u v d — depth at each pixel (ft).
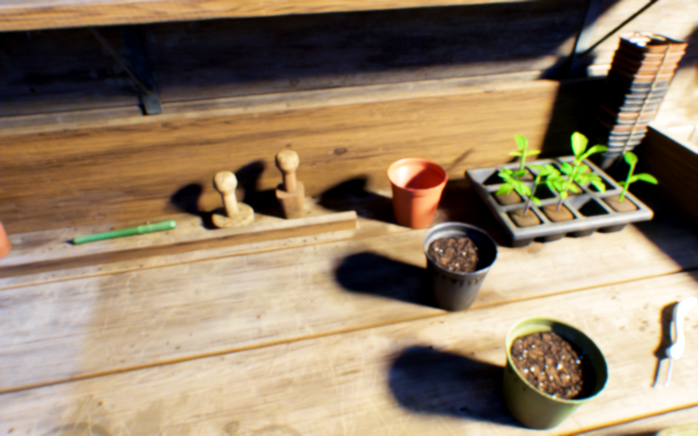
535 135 2.523
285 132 2.182
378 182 2.498
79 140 1.993
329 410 1.443
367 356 1.608
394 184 2.064
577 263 1.992
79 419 1.428
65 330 1.718
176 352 1.631
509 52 2.281
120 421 1.421
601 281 1.900
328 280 1.918
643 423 1.396
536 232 1.933
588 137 2.473
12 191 2.078
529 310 1.775
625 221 2.012
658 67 2.084
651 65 2.061
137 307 1.810
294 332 1.698
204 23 1.897
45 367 1.585
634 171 2.486
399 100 2.203
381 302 1.813
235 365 1.584
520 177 2.284
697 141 2.987
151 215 2.320
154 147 2.088
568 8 2.199
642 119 2.263
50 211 2.184
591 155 2.488
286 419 1.420
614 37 2.355
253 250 2.089
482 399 1.468
